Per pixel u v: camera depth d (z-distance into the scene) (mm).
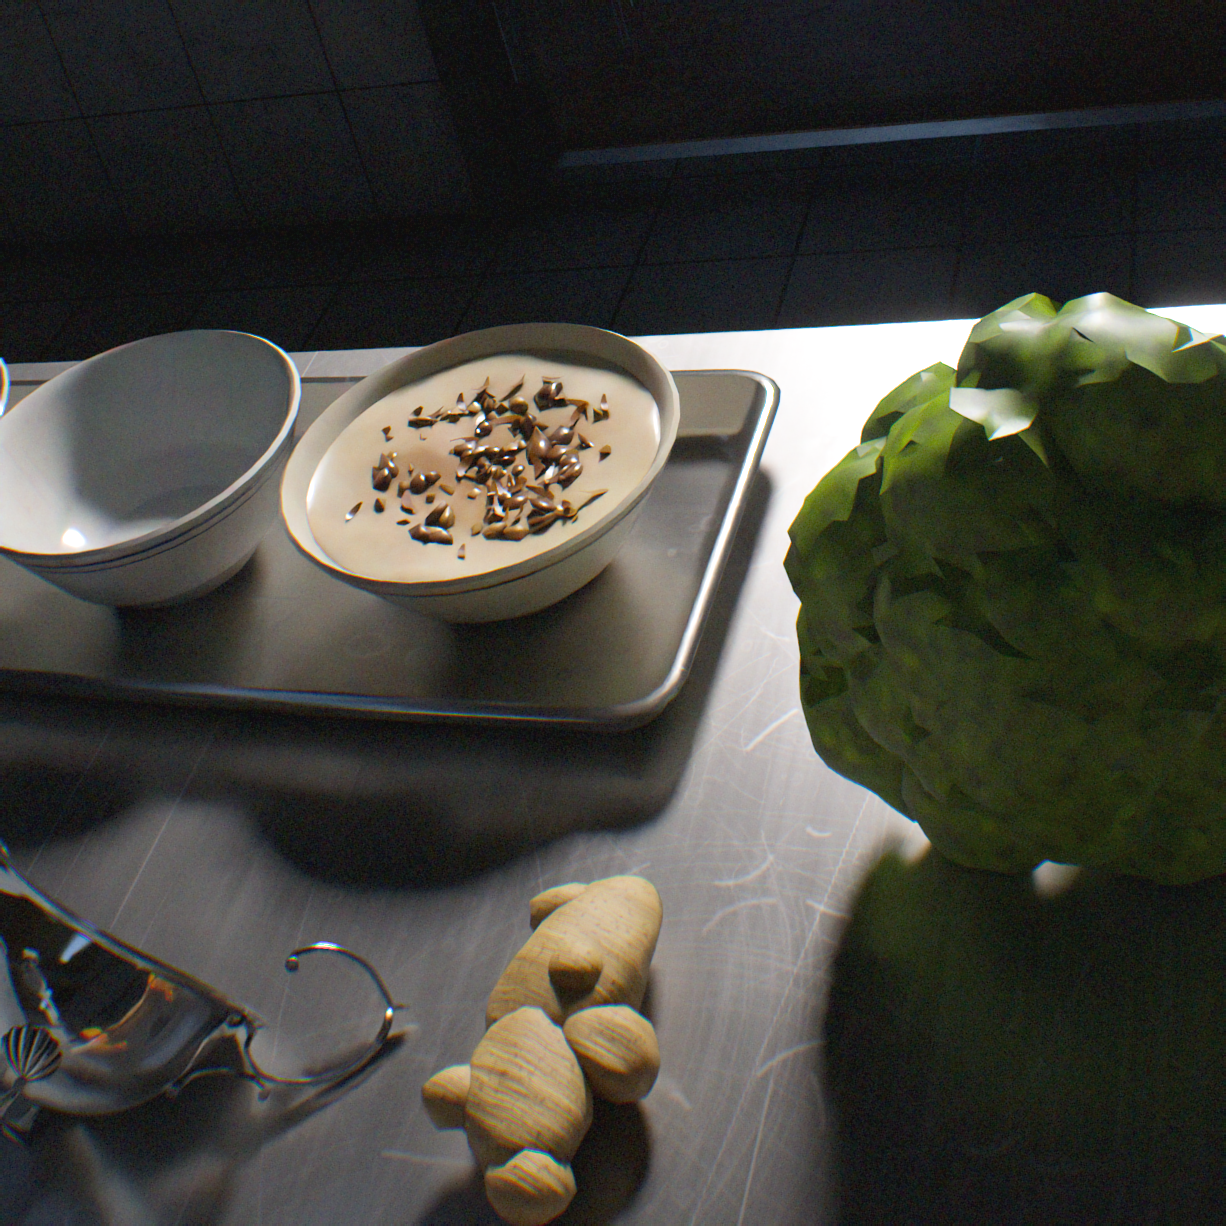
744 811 503
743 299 2220
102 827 546
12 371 789
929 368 467
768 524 603
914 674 414
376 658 587
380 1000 472
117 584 591
